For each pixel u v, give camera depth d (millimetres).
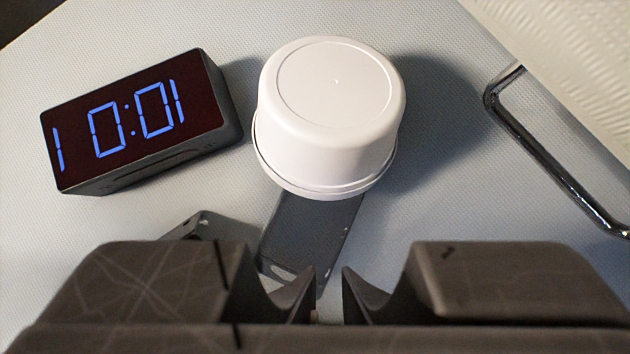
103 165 277
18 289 317
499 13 159
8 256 322
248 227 303
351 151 208
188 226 283
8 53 353
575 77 147
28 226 324
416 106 302
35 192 328
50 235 321
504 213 283
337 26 319
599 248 272
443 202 289
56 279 314
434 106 300
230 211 306
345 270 135
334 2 323
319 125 206
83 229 318
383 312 59
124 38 340
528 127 290
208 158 315
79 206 322
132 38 339
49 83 342
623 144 151
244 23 329
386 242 289
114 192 320
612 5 127
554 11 137
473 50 303
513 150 288
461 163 291
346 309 123
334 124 207
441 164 293
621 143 152
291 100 214
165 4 341
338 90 221
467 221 285
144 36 338
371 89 224
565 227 276
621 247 270
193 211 310
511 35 163
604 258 271
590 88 145
